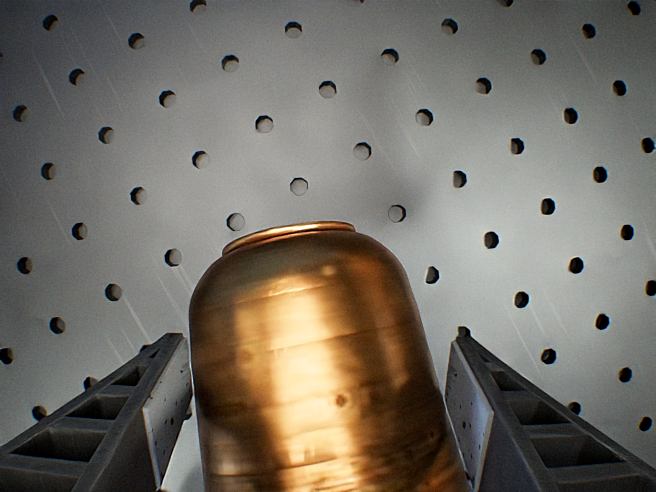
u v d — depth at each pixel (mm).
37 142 346
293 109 353
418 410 106
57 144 346
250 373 103
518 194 361
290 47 351
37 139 346
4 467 68
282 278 106
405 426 102
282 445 97
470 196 360
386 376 104
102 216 350
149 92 348
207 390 110
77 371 353
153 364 101
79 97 346
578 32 359
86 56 345
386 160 356
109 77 346
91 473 69
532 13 357
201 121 350
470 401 100
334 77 353
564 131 361
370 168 356
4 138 344
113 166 349
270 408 100
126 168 349
